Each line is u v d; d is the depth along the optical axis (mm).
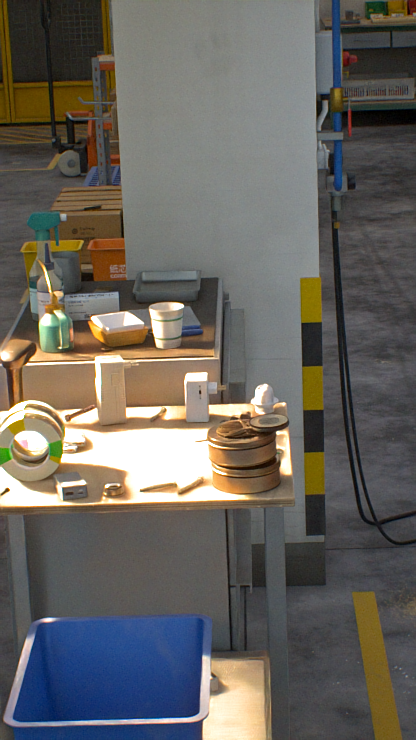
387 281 7789
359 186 10261
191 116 4059
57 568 3539
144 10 3984
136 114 4059
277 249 4158
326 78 4339
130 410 3387
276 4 3976
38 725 2563
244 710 3290
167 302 3499
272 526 2907
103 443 3190
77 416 3361
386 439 5578
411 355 6557
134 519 3503
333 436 5629
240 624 4218
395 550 4648
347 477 5235
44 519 3505
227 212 4131
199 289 3847
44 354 3457
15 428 2967
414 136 12192
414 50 13284
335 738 3637
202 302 3842
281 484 2935
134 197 4122
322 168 4423
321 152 4410
